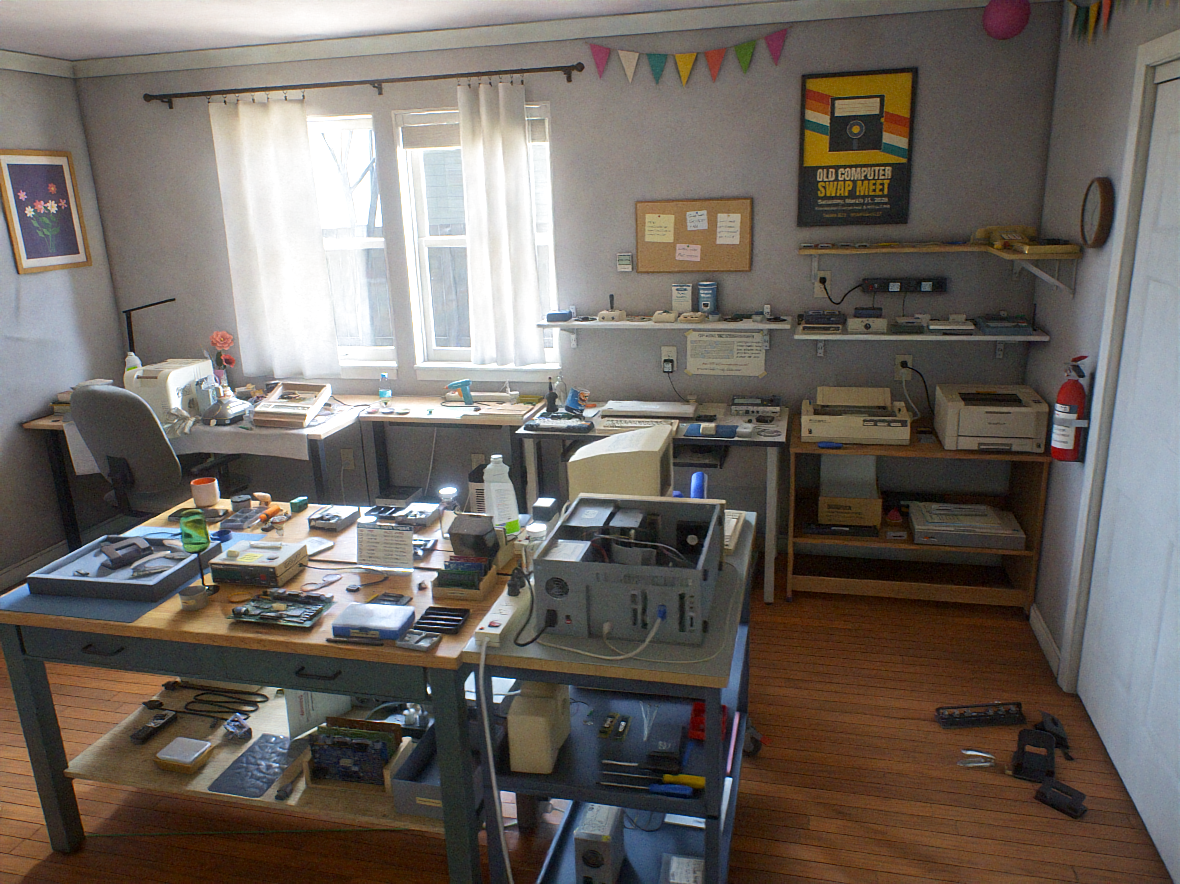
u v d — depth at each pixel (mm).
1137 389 2563
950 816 2472
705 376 4126
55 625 2180
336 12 3483
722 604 2030
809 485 4152
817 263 3858
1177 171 2333
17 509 4244
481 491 4215
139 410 3763
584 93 3901
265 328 4587
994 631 3460
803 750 2781
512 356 4293
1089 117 3012
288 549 2371
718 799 1833
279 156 4213
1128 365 2635
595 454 2422
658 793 1908
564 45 3865
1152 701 2375
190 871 2371
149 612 2183
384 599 2174
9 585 4199
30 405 4295
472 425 4073
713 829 1857
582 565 1854
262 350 4603
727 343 4053
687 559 2221
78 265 4527
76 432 4159
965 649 3337
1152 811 2344
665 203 3934
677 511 2191
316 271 4399
